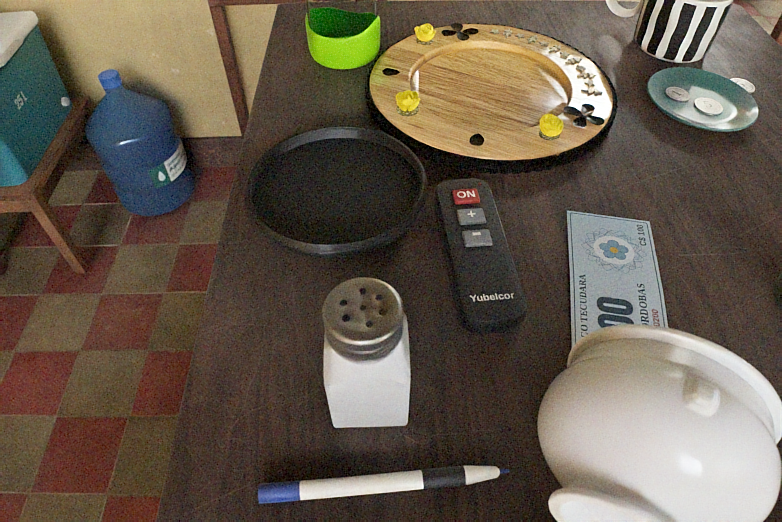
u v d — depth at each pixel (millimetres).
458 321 367
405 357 276
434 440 314
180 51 1646
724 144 489
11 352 1487
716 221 426
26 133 1406
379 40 573
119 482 1258
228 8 1545
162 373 1446
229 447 312
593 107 492
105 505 1225
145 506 1223
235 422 322
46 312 1576
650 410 210
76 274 1669
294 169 461
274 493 286
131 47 1629
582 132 471
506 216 430
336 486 288
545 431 252
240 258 404
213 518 286
